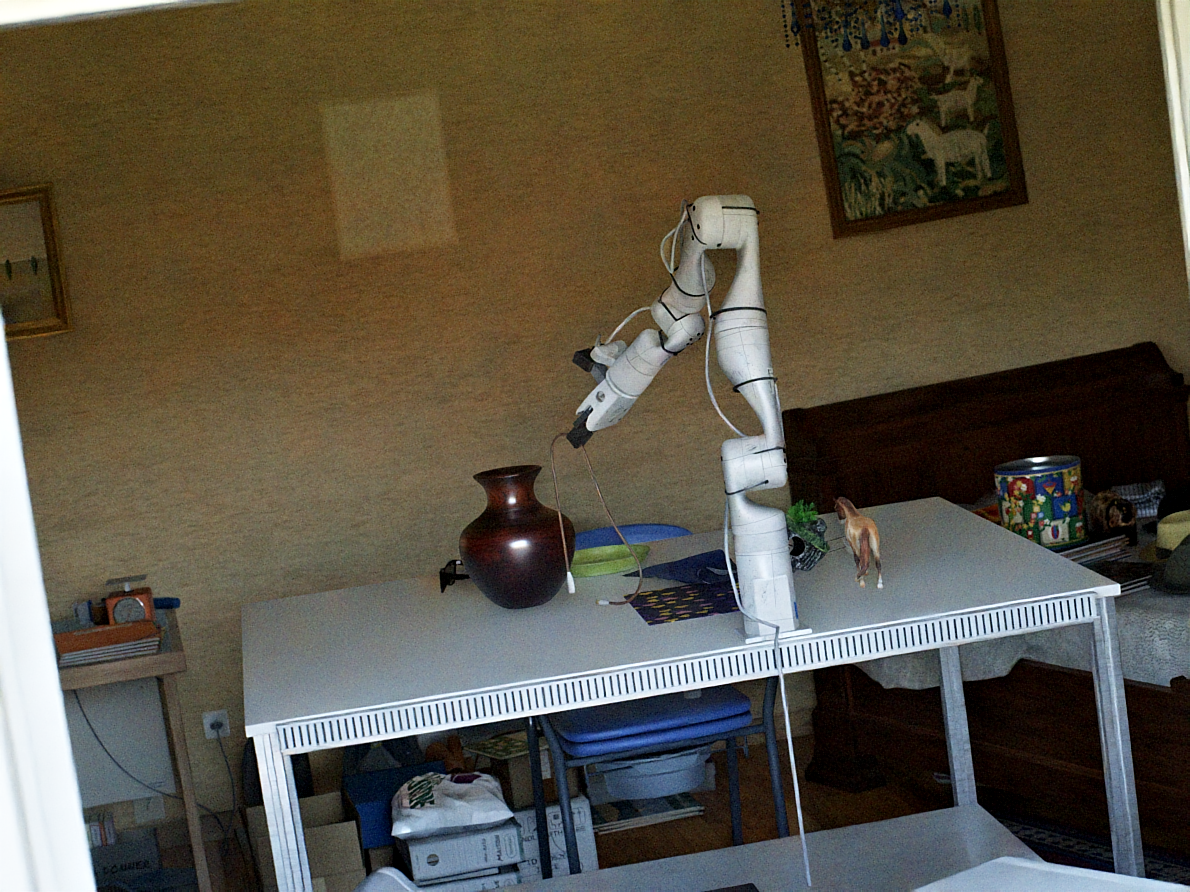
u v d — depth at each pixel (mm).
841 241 8055
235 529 7655
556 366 7861
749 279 4889
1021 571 5203
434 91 7702
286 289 7638
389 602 5704
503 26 7739
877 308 8101
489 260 7784
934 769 7130
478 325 7791
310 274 7652
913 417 7630
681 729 6273
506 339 7816
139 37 7470
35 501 7499
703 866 6008
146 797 7636
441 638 5235
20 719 2451
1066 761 6630
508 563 5368
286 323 7646
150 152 7505
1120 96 8248
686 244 4962
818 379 8071
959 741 6246
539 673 4799
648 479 7960
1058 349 8262
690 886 5866
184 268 7557
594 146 7837
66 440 7509
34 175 7425
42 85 7411
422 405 7767
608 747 6226
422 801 6451
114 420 7540
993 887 3742
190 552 7626
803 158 8004
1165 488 8041
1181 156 3471
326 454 7706
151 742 7543
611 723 6240
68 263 7470
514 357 7827
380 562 7772
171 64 7500
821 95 7976
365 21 7634
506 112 7762
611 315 7891
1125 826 5035
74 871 2574
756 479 4832
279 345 7646
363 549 7756
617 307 7894
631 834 7270
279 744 4670
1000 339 8210
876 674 7246
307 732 4642
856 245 8068
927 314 8143
